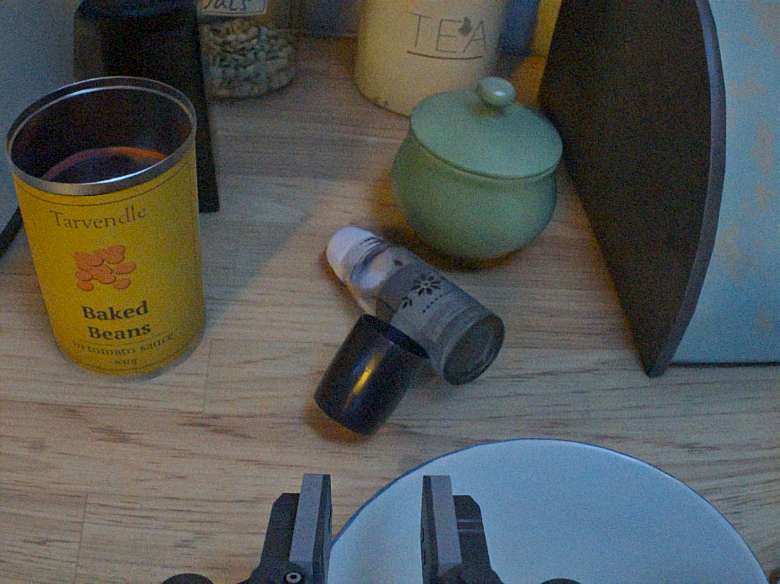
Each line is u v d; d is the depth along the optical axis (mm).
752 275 313
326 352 334
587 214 426
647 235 348
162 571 249
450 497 170
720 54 288
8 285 340
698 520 221
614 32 383
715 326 327
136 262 265
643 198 353
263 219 395
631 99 365
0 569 237
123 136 303
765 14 303
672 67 318
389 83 473
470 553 156
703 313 321
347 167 437
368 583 221
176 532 262
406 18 437
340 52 545
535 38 574
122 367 301
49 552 246
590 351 352
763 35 298
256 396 312
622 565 242
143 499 270
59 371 307
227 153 435
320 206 408
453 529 158
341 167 436
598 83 408
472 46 449
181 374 315
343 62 533
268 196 410
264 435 298
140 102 291
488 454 230
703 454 312
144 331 291
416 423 311
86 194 235
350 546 205
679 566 228
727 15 298
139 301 278
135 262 265
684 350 336
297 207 405
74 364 307
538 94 518
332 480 287
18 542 247
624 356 352
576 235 416
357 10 551
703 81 290
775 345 340
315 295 359
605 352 352
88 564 246
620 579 241
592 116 419
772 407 336
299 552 150
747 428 325
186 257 288
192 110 271
